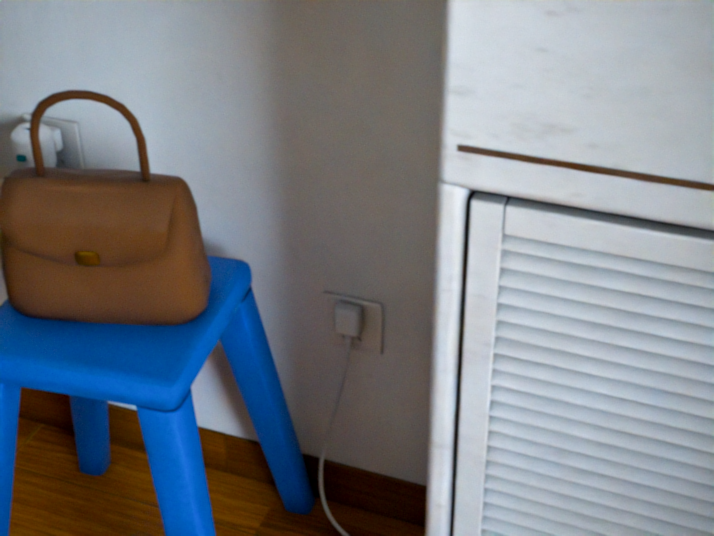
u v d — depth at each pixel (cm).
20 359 129.6
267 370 152.9
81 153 154.9
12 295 134.2
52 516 172.3
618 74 87.7
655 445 105.7
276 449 162.0
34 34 148.1
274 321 159.1
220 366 167.7
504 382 108.0
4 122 158.1
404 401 157.9
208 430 175.3
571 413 107.1
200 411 174.5
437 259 103.2
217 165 148.3
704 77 85.4
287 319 158.0
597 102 89.5
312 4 131.0
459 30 90.6
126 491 176.2
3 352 130.4
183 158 149.8
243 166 146.8
